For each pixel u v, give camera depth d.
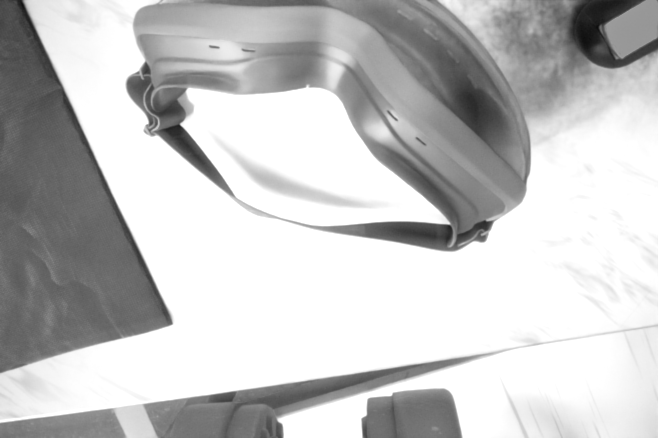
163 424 1.521
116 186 0.306
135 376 0.346
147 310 0.324
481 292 0.289
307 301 0.308
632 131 0.251
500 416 0.476
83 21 0.280
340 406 0.501
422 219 0.282
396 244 0.289
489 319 0.293
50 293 0.334
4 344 0.352
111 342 0.341
